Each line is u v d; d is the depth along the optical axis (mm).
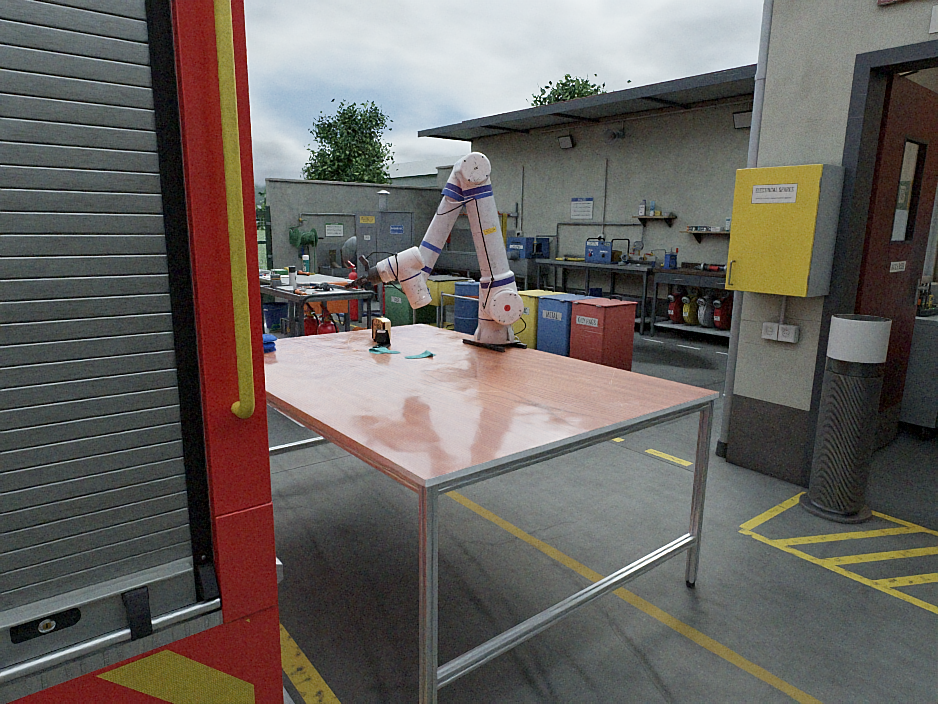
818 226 2930
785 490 3295
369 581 2404
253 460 1195
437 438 1721
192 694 1199
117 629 1137
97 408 1056
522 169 10122
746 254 3178
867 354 2807
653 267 7832
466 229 11497
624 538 2764
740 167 7286
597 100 7436
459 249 11735
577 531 2821
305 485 3270
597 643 2066
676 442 4006
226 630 1220
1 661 1030
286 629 2114
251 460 1193
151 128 1035
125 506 1110
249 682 1270
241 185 1036
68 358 1018
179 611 1156
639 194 8432
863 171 3012
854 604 2302
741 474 3501
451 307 10319
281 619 2166
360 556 2583
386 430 1781
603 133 8789
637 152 8380
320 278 6305
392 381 2332
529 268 9515
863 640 2100
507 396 2152
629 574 2090
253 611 1245
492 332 2952
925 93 3374
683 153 7845
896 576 2492
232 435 1161
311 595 2308
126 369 1073
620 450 3848
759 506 3101
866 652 2041
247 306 1073
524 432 1781
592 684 1881
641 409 2022
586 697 1829
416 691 1842
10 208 938
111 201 1017
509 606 2259
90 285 1019
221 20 971
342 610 2222
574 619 2190
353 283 2663
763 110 3281
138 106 1019
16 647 1040
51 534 1045
